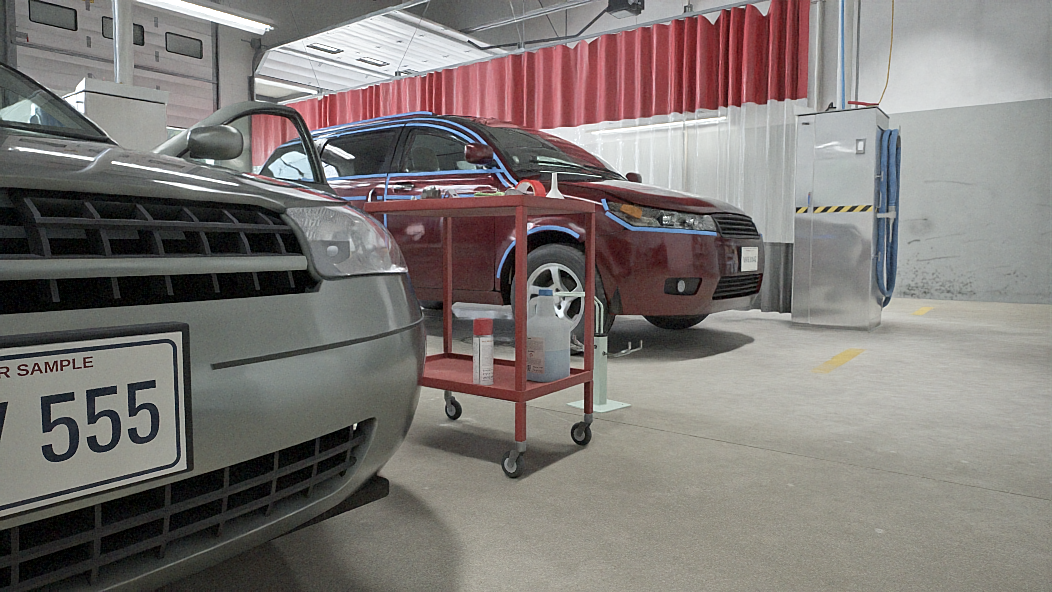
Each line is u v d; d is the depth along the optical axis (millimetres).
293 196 1078
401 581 1346
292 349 881
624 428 2492
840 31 5630
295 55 11872
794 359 4033
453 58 12059
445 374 2277
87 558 689
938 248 8699
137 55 10174
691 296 3952
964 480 1934
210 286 842
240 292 961
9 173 717
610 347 4493
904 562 1429
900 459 2128
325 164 5607
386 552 1474
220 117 2714
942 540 1536
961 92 8451
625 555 1464
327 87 12900
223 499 807
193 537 807
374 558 1445
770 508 1729
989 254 8366
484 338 2088
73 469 640
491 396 1972
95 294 810
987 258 8381
